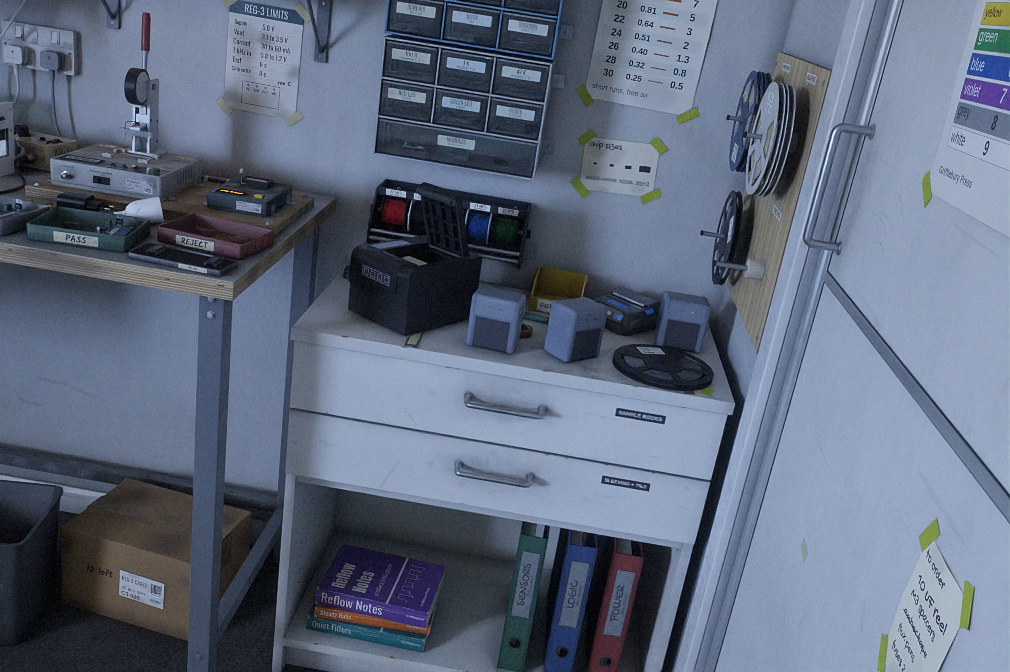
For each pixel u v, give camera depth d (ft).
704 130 6.134
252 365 7.003
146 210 5.163
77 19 6.237
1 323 7.064
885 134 3.948
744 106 5.629
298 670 6.297
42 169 5.913
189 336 6.966
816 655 3.718
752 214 5.749
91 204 5.213
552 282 6.454
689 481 5.429
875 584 3.261
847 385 3.890
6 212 4.924
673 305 5.758
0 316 7.044
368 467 5.580
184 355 7.024
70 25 6.255
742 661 4.751
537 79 5.635
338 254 6.645
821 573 3.819
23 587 5.974
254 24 6.144
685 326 5.799
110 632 6.368
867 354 3.719
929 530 2.914
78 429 7.324
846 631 3.451
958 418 2.853
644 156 6.221
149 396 7.169
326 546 7.119
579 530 5.675
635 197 6.324
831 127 4.325
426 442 5.489
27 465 7.191
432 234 5.805
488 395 5.351
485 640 6.410
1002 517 2.504
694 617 5.396
